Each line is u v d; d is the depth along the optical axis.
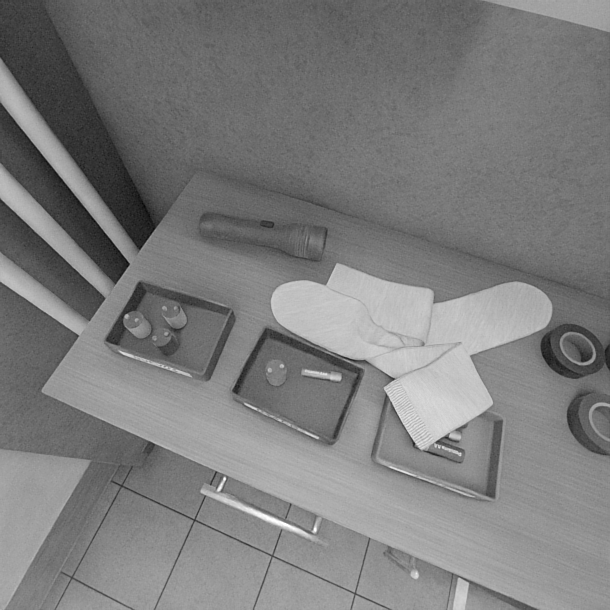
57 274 0.559
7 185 0.388
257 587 1.005
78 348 0.416
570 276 0.463
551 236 0.422
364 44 0.323
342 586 1.013
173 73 0.422
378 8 0.296
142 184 0.645
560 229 0.410
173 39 0.385
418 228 0.491
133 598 0.983
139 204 0.689
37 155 0.462
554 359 0.416
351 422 0.391
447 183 0.414
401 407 0.377
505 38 0.282
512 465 0.377
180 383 0.403
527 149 0.348
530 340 0.441
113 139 0.566
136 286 0.422
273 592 1.001
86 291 0.633
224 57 0.382
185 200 0.519
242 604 0.986
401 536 0.345
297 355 0.418
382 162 0.422
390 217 0.493
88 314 0.658
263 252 0.484
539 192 0.381
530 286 0.473
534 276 0.482
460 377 0.397
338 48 0.333
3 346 0.511
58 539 0.928
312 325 0.436
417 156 0.399
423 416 0.378
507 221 0.427
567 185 0.364
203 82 0.418
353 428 0.388
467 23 0.283
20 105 0.377
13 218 0.461
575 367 0.407
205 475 1.126
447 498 0.361
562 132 0.324
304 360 0.416
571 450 0.385
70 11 0.401
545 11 0.260
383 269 0.479
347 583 1.016
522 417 0.399
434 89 0.333
